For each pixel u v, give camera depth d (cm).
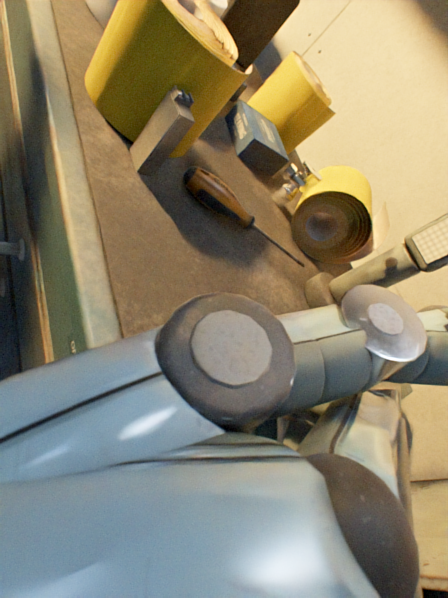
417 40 60.7
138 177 31.9
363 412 7.2
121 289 24.8
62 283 26.2
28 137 33.8
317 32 75.3
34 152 32.2
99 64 30.8
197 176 34.5
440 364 6.8
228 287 33.5
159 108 29.3
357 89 68.4
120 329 23.4
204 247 33.8
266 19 62.4
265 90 56.0
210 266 33.1
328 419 6.2
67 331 25.2
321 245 47.6
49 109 28.9
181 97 28.2
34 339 30.4
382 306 6.8
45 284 29.1
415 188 60.4
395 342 6.3
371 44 66.6
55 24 34.6
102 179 28.6
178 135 29.6
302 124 55.3
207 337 5.2
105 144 30.9
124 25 27.8
